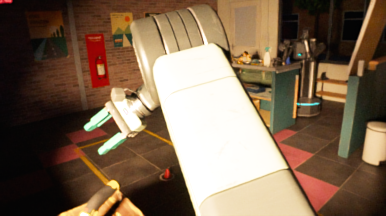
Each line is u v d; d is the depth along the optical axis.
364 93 2.839
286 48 3.805
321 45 3.876
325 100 5.247
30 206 2.255
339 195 2.251
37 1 4.278
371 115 3.292
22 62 4.327
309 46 4.019
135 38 0.252
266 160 0.184
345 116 2.799
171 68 0.238
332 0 4.819
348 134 2.815
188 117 0.207
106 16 5.123
